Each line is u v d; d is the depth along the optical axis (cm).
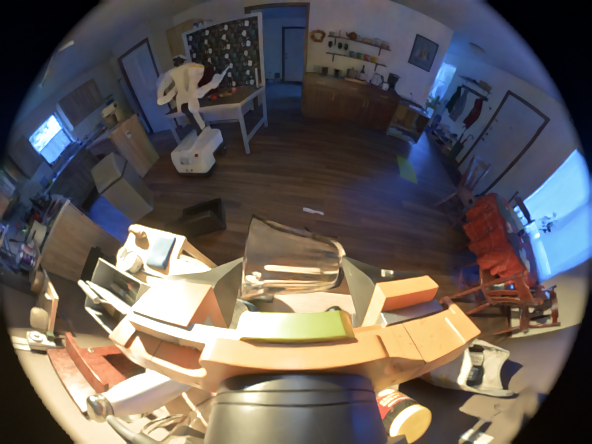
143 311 5.1
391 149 222.9
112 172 91.5
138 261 43.3
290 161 190.7
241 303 25.4
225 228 143.0
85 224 73.6
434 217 159.3
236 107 138.2
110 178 91.9
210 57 128.9
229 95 151.3
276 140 214.8
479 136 152.9
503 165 113.7
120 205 116.8
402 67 146.0
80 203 158.9
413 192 176.7
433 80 140.0
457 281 120.4
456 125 209.9
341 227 147.9
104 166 84.8
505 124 85.7
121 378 21.3
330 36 125.9
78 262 66.2
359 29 112.2
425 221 155.5
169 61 140.0
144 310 5.1
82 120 107.0
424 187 184.0
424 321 5.8
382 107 196.9
